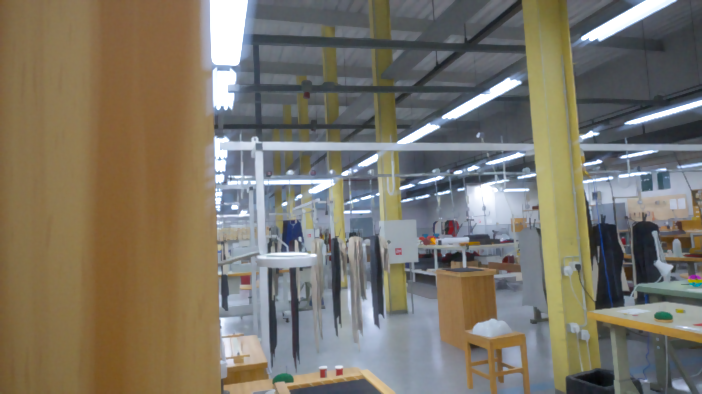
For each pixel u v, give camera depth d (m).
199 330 0.165
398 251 6.838
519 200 18.982
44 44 0.160
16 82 0.156
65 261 0.155
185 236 0.167
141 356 0.159
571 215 3.526
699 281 3.241
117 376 0.157
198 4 0.176
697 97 6.531
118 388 0.156
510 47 4.504
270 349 3.252
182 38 0.173
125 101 0.165
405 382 3.876
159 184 0.166
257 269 6.935
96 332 0.156
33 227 0.154
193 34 0.174
